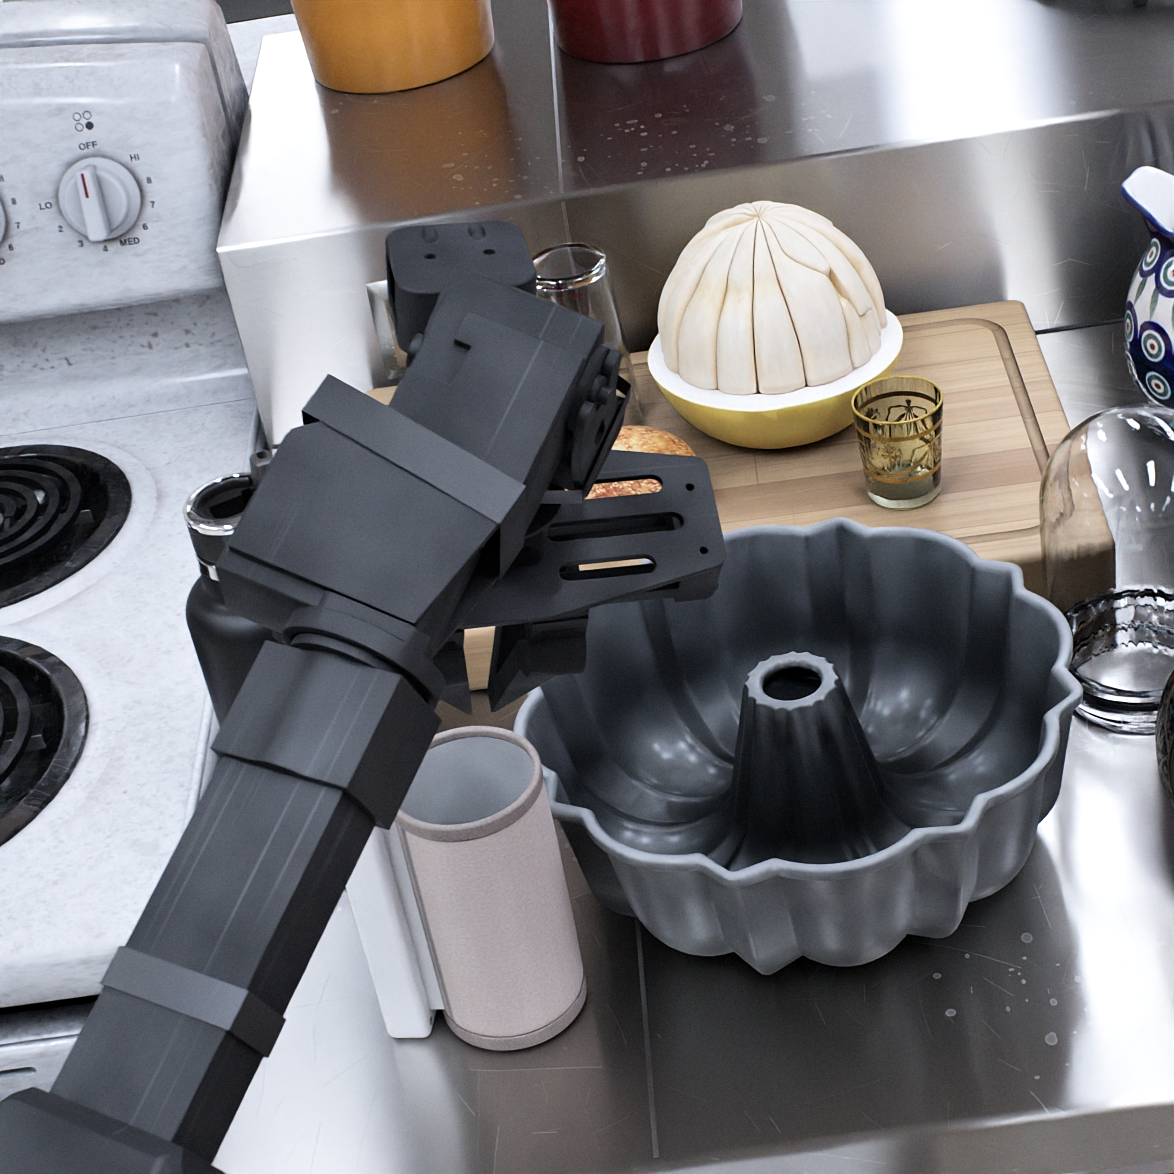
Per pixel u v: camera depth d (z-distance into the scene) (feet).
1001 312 4.566
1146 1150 3.107
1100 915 3.347
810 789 3.396
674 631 3.776
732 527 4.077
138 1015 1.831
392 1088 3.275
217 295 5.009
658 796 3.670
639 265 4.625
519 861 3.108
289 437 1.985
